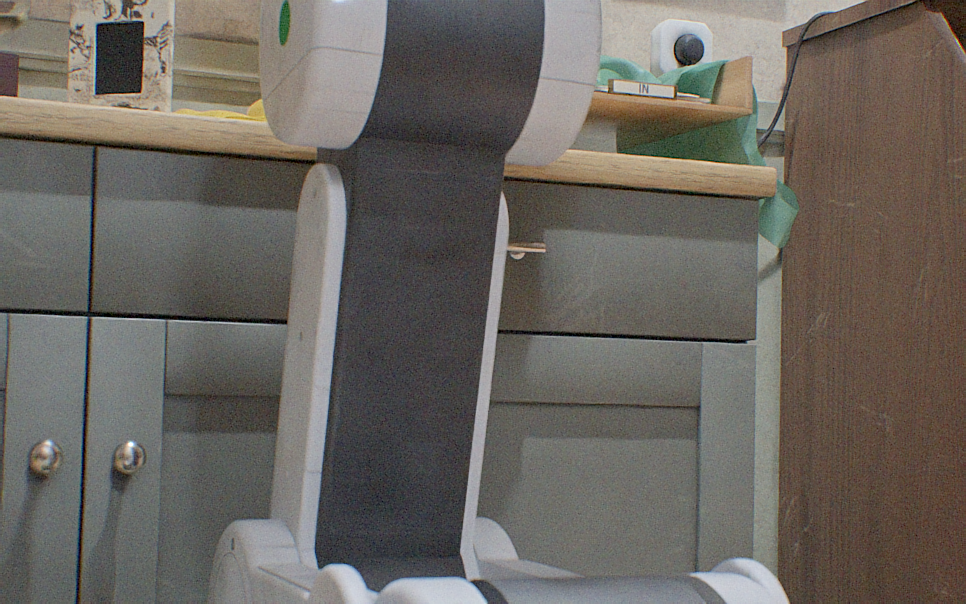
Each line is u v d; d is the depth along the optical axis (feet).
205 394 4.648
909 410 6.239
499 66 3.355
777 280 7.203
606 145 6.297
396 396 3.555
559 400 5.085
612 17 6.918
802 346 6.929
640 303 5.209
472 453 3.682
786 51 7.144
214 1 6.240
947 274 6.062
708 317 5.306
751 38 7.187
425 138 3.436
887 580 6.329
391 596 2.612
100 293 4.537
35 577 4.446
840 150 6.730
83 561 4.498
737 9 7.163
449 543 3.679
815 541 6.787
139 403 4.570
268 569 3.393
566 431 5.116
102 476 4.524
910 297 6.259
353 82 3.264
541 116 3.448
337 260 3.467
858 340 6.559
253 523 3.648
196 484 4.649
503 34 3.343
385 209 3.455
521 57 3.366
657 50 6.923
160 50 4.755
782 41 7.130
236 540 3.634
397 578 3.602
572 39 3.401
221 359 4.665
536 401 5.055
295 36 3.339
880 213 6.458
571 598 2.591
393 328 3.519
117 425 4.544
